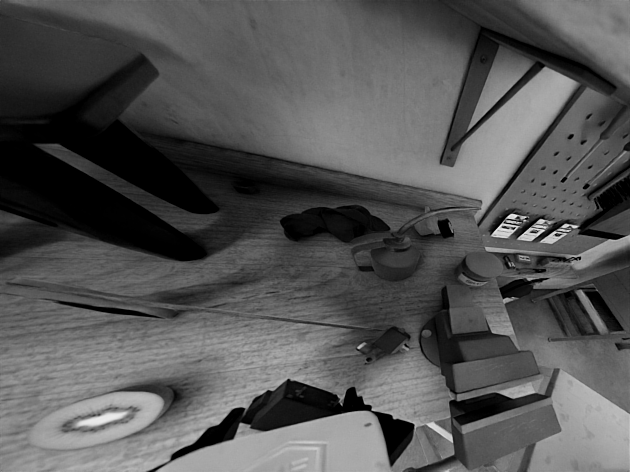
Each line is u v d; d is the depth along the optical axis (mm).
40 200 144
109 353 188
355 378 242
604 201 487
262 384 211
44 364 172
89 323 195
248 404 199
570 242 813
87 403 147
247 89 258
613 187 474
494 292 409
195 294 238
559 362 1338
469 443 149
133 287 222
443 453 848
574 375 1317
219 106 272
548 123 348
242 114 283
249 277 269
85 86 126
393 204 467
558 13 69
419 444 839
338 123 309
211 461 89
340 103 285
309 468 89
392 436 135
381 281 334
